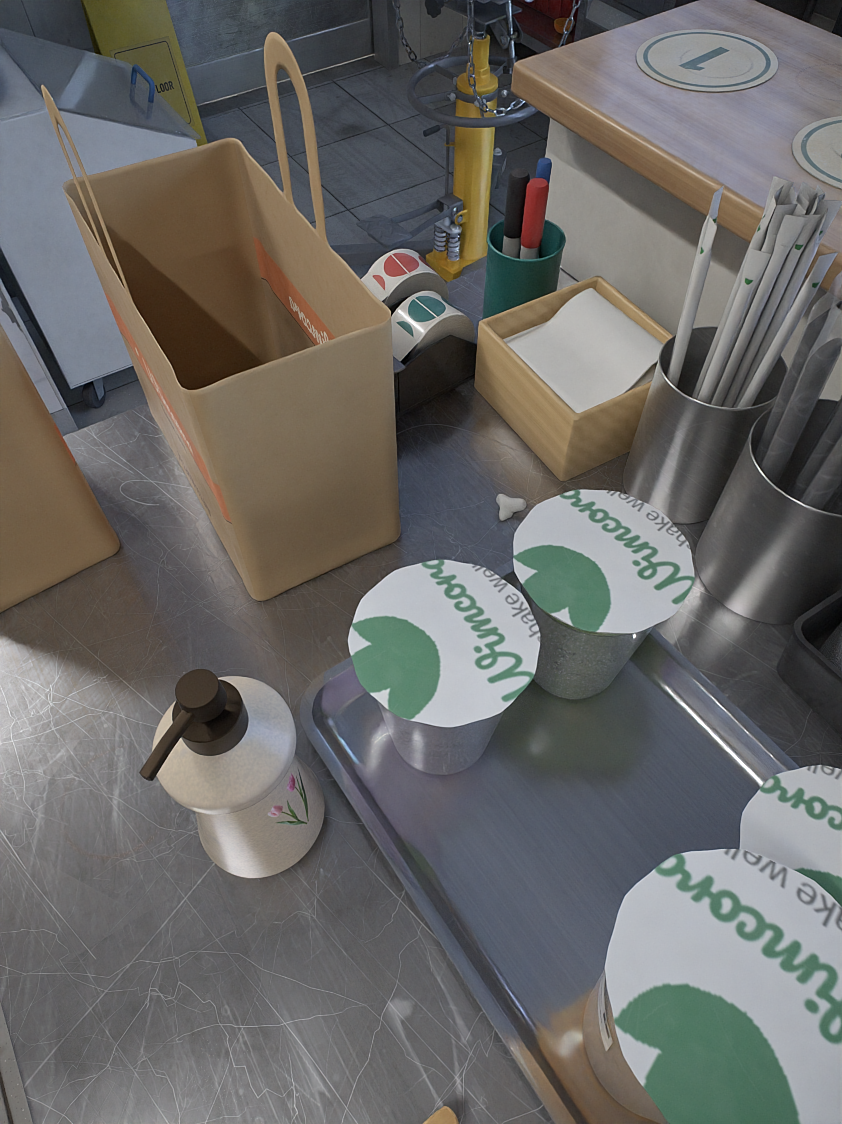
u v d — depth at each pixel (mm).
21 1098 1145
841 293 498
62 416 1848
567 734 495
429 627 400
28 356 1708
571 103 620
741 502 494
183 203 560
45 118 1470
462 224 2107
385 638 397
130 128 1558
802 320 582
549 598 410
